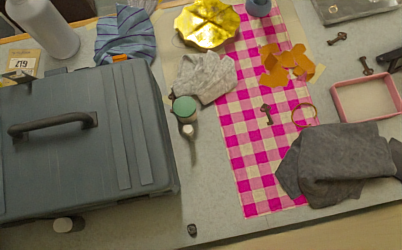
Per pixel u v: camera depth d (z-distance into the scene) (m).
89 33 0.816
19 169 0.562
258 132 0.719
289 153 0.687
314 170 0.622
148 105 0.584
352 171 0.631
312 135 0.659
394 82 0.738
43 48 0.811
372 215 0.616
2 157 0.568
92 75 0.607
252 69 0.763
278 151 0.705
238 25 0.756
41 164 0.563
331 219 0.714
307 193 0.654
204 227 0.669
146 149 0.557
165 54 0.788
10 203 0.545
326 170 0.622
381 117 0.687
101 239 0.672
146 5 0.809
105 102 0.590
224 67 0.747
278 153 0.704
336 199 0.658
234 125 0.727
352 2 0.800
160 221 0.676
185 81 0.727
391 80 0.710
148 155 0.555
